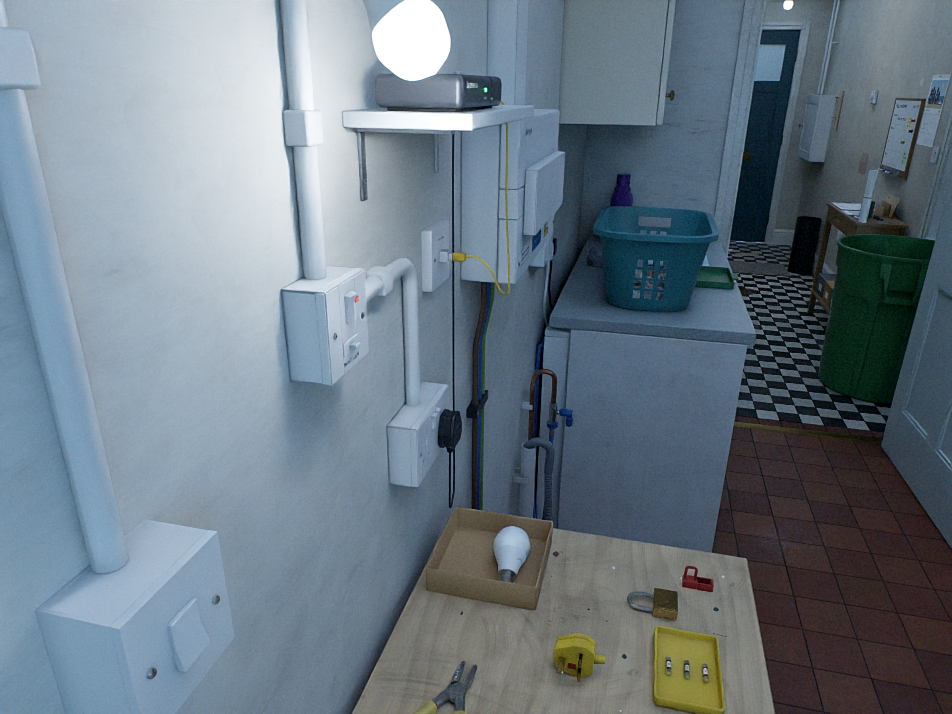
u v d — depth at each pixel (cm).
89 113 36.4
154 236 42.2
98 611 36.2
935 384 269.9
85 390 35.4
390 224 80.9
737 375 192.6
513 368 175.2
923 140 393.5
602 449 211.4
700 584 98.4
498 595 95.1
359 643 85.2
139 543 41.6
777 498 274.3
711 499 208.7
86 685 37.6
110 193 38.4
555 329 204.3
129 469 42.2
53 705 38.2
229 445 52.6
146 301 42.1
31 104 33.0
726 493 277.3
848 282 350.6
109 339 39.5
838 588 225.3
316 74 59.9
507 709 79.6
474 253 112.2
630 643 89.3
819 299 472.2
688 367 195.2
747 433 325.7
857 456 306.5
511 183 106.6
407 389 91.2
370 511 84.2
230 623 45.4
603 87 200.9
